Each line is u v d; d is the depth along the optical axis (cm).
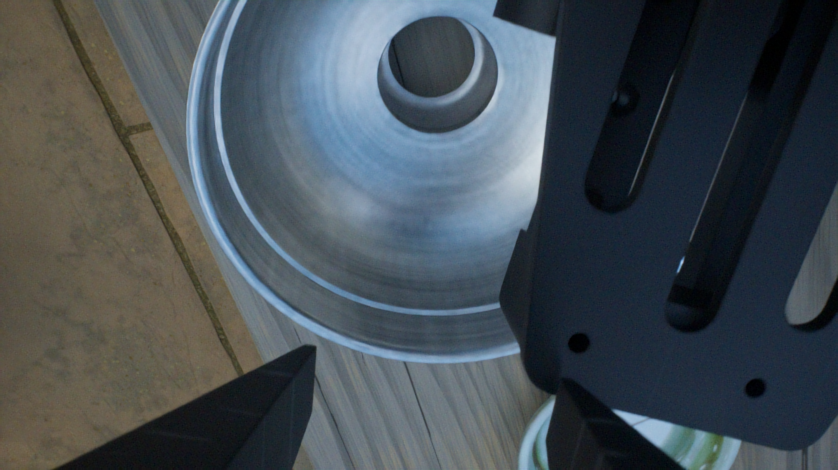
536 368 9.7
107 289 128.3
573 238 9.3
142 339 134.0
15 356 133.6
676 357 9.8
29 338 132.0
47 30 106.6
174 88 25.7
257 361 138.2
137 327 132.7
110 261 125.6
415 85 26.3
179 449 6.9
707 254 11.0
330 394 32.9
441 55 25.8
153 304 130.5
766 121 10.6
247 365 138.5
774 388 10.0
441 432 34.5
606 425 8.4
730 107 9.0
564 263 9.3
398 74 26.0
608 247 9.3
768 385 10.0
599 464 7.9
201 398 7.8
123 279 127.5
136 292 129.1
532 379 9.7
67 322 131.0
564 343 9.6
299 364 8.9
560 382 9.5
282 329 31.0
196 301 130.8
